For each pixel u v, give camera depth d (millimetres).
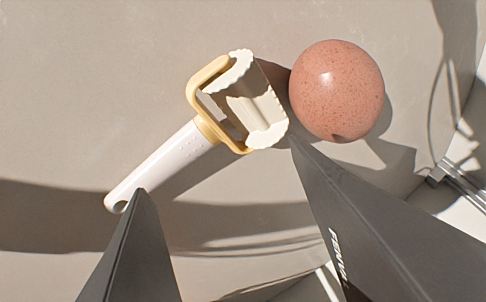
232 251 256
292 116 167
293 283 484
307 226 300
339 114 106
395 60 178
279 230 271
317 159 63
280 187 215
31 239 131
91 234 154
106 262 52
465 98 324
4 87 76
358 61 97
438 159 451
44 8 68
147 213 76
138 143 129
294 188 227
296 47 133
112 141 121
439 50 199
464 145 392
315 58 104
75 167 119
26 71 79
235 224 222
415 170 396
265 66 134
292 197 235
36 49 76
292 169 206
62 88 92
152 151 137
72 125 104
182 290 274
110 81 102
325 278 472
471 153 381
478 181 390
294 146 74
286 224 268
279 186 213
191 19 101
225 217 208
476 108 321
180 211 179
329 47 102
